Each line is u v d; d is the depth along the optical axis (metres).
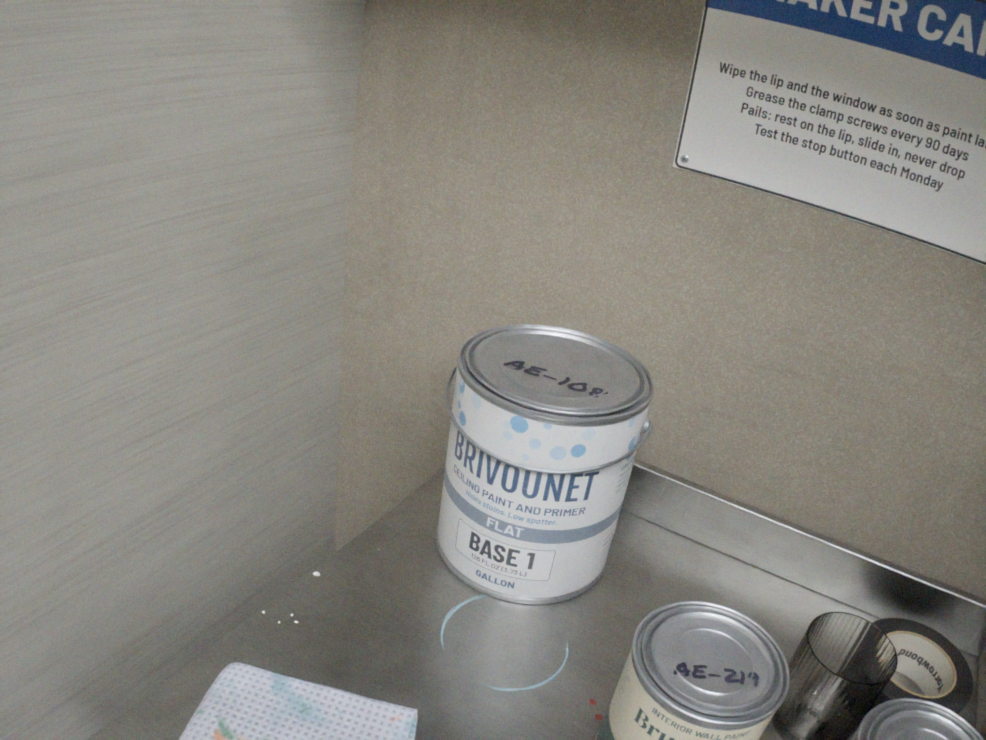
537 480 0.586
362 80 0.796
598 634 0.625
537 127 0.712
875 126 0.552
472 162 0.763
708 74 0.609
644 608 0.660
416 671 0.565
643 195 0.682
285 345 0.857
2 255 0.509
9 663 0.623
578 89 0.677
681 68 0.620
